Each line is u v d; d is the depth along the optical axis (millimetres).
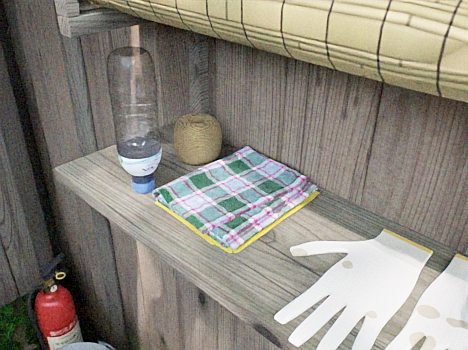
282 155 737
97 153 783
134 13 543
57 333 1503
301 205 656
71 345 1450
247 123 766
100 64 1030
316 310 484
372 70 355
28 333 1677
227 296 512
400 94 560
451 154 543
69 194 1460
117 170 736
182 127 724
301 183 670
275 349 959
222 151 797
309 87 650
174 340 1307
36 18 1167
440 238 594
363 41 342
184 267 557
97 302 1661
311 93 652
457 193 556
